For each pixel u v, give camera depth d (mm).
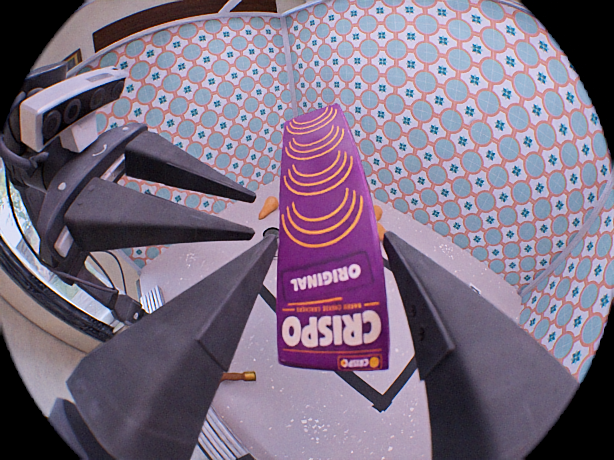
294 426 278
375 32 325
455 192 492
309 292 94
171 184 121
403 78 394
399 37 292
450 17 129
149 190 560
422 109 421
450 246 586
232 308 59
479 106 267
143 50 238
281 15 428
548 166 154
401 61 354
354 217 100
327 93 646
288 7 687
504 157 283
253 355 422
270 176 984
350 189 108
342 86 575
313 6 345
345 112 653
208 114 580
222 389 348
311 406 317
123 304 315
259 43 500
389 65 392
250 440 244
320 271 96
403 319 444
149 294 538
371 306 79
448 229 587
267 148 872
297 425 280
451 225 567
